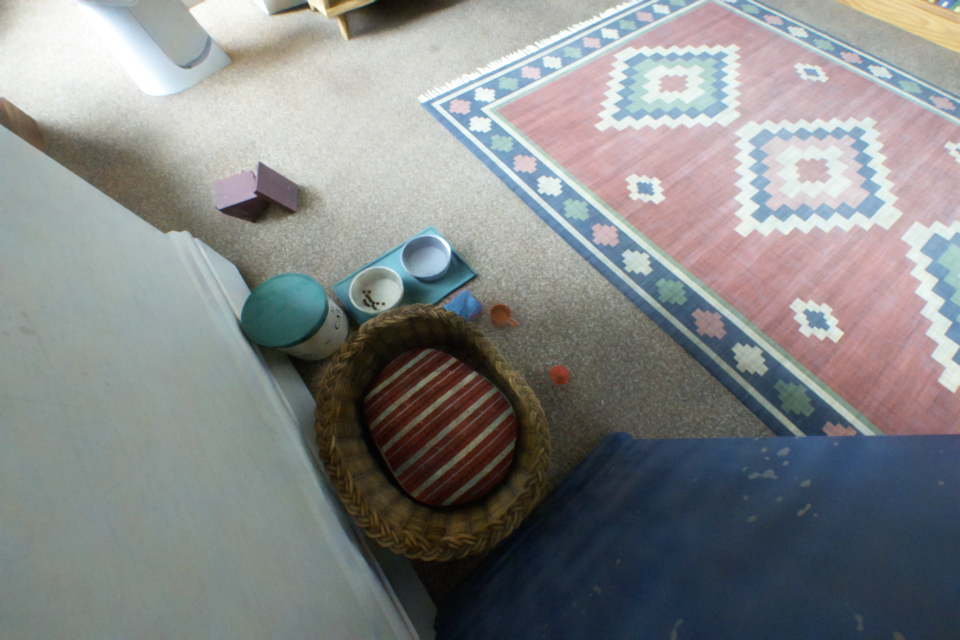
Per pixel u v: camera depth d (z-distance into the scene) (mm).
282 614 295
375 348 611
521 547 499
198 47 1059
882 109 1078
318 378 681
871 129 1035
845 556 166
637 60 1168
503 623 353
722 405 673
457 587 533
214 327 540
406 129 1004
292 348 586
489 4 1322
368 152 960
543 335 730
